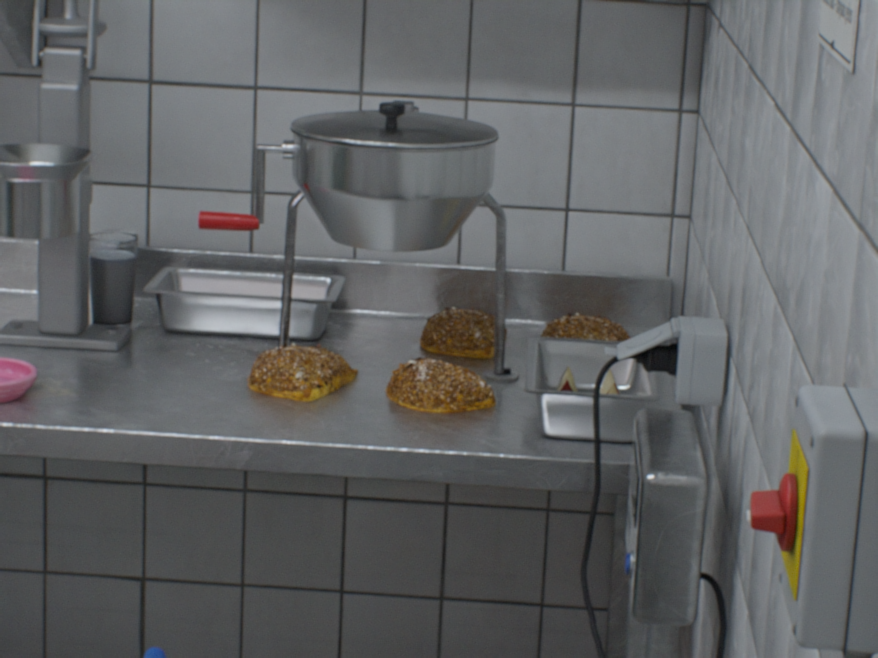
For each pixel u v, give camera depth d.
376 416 2.567
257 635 3.219
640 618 2.082
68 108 2.737
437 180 2.491
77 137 2.747
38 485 3.181
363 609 3.198
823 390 1.127
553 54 2.979
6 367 2.629
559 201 3.028
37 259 3.076
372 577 3.186
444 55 2.988
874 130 1.362
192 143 3.041
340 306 3.066
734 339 2.239
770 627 1.761
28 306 3.017
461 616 3.191
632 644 2.514
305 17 2.987
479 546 3.163
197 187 3.056
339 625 3.209
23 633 3.242
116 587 3.214
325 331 2.958
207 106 3.026
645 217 3.027
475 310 2.944
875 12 1.387
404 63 2.995
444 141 2.488
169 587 3.209
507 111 3.001
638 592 2.076
